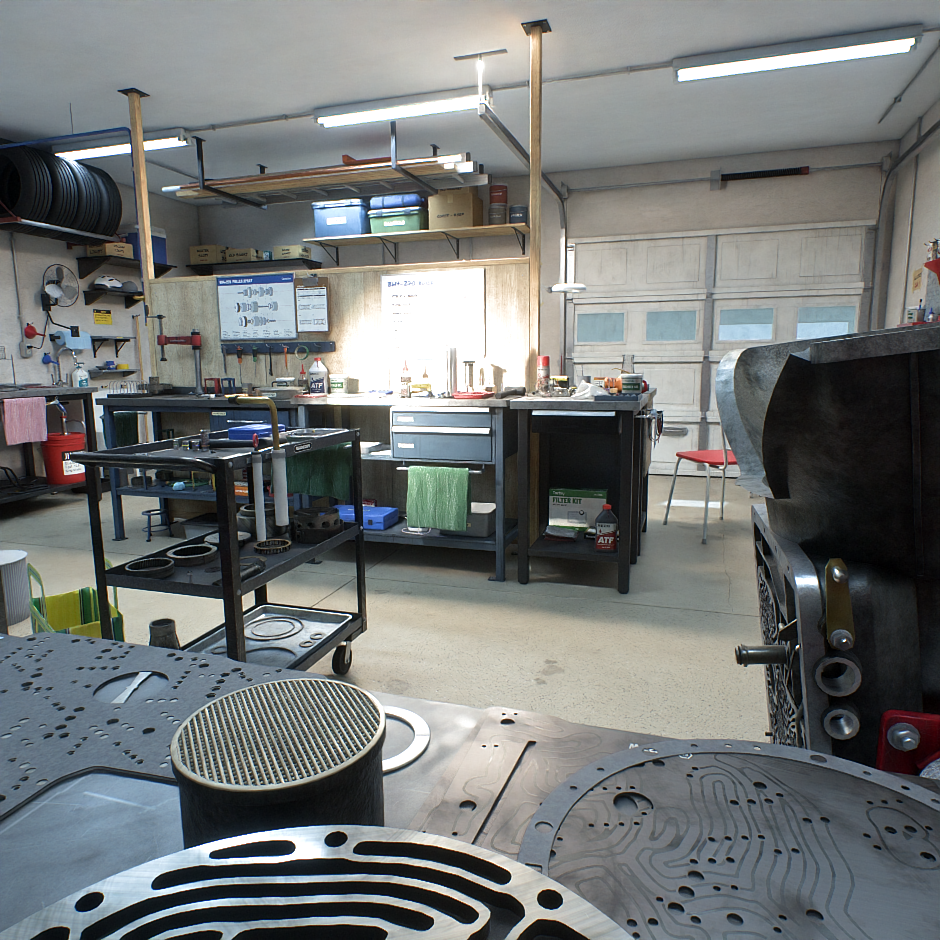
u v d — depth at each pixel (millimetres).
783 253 5755
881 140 5425
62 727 433
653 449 6330
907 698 631
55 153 5323
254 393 4020
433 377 3931
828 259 5652
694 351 6060
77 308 6079
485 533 3458
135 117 4280
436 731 424
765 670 928
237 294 4236
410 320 3906
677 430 6166
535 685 2328
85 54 3741
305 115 4659
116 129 4354
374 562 3745
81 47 3657
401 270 3891
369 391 3870
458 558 3801
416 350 3923
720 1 3254
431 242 6719
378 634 2771
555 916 219
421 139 5269
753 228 5767
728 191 5835
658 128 5075
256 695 350
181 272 7285
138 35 3529
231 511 1713
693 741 403
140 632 2819
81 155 5325
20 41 3580
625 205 6109
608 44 3692
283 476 1865
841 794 354
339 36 3565
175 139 4951
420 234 6345
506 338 3763
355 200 6433
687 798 353
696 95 4435
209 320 4344
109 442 4170
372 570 3605
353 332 4044
